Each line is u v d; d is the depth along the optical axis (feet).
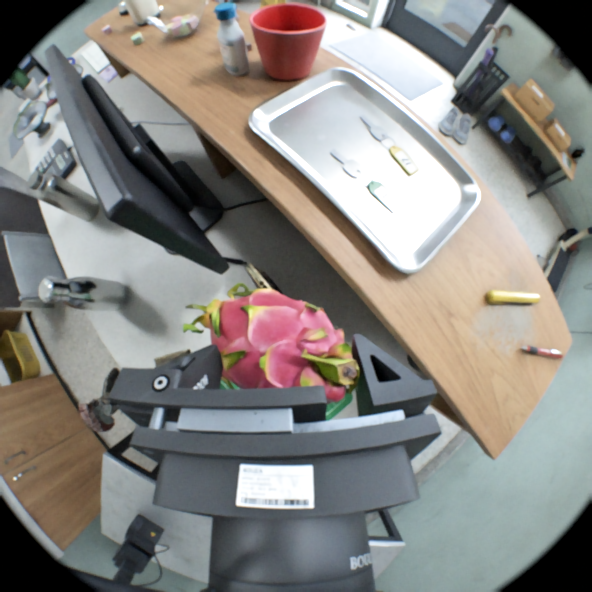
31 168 1.710
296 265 1.712
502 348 0.886
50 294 0.933
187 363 0.367
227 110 0.923
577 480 1.334
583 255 3.871
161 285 1.676
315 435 0.212
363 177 0.904
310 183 0.906
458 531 2.222
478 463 3.085
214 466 0.197
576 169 3.226
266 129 0.903
